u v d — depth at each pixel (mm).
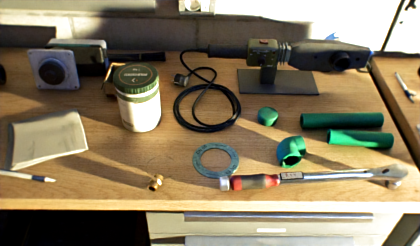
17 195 841
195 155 943
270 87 1144
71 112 1027
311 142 994
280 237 1026
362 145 974
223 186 850
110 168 905
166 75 1175
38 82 1089
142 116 953
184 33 1229
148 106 940
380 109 1100
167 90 1123
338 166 939
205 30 1223
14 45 1250
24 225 1758
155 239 1033
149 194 857
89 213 1637
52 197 841
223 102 1094
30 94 1085
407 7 1164
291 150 899
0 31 1214
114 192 857
